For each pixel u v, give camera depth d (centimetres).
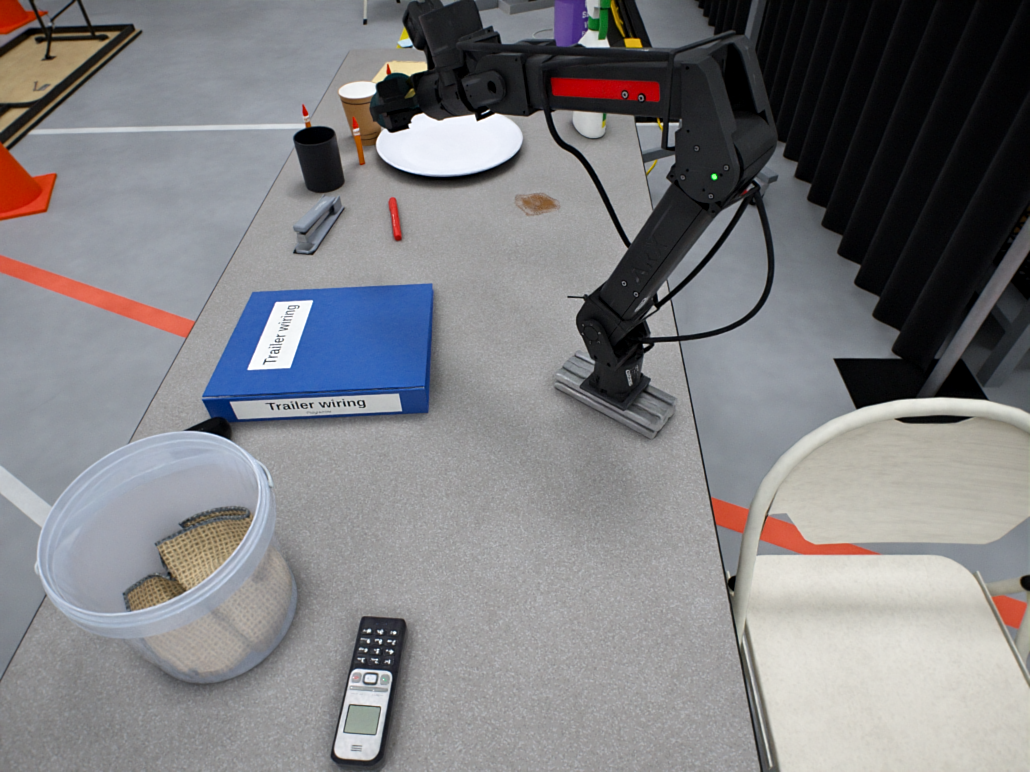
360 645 65.5
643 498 79.8
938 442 86.5
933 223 180.7
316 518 78.6
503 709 63.4
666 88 54.4
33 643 68.4
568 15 162.6
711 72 52.4
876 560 105.6
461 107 74.3
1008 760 85.5
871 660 95.2
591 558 74.4
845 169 227.5
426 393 92.0
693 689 64.4
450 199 127.5
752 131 56.9
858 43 226.4
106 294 228.9
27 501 169.6
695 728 61.9
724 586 71.8
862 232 221.6
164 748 61.3
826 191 249.7
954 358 173.0
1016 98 152.5
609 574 73.0
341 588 72.4
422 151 139.2
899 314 201.9
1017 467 87.1
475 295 107.1
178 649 65.3
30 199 270.3
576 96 63.3
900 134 197.0
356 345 93.8
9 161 262.0
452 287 108.6
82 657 67.3
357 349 93.0
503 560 74.4
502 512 78.8
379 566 74.1
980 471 88.3
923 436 85.8
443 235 119.1
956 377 194.3
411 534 76.9
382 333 96.0
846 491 89.9
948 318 179.9
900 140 197.9
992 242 162.1
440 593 71.8
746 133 56.4
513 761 60.3
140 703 64.1
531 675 65.6
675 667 65.9
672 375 94.0
